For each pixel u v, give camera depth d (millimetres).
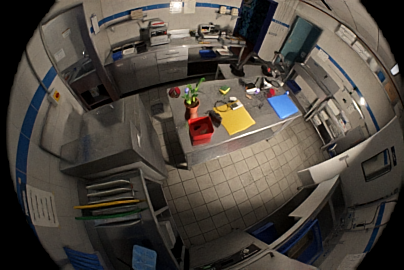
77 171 495
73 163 442
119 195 682
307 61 2267
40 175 203
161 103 2192
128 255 468
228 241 1014
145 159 744
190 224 1367
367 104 1058
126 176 757
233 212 1508
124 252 472
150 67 1808
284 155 2027
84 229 382
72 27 652
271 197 1653
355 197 713
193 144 950
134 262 434
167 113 2101
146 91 2281
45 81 274
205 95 1196
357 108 1269
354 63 1056
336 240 462
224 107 1155
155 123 1982
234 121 1098
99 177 716
